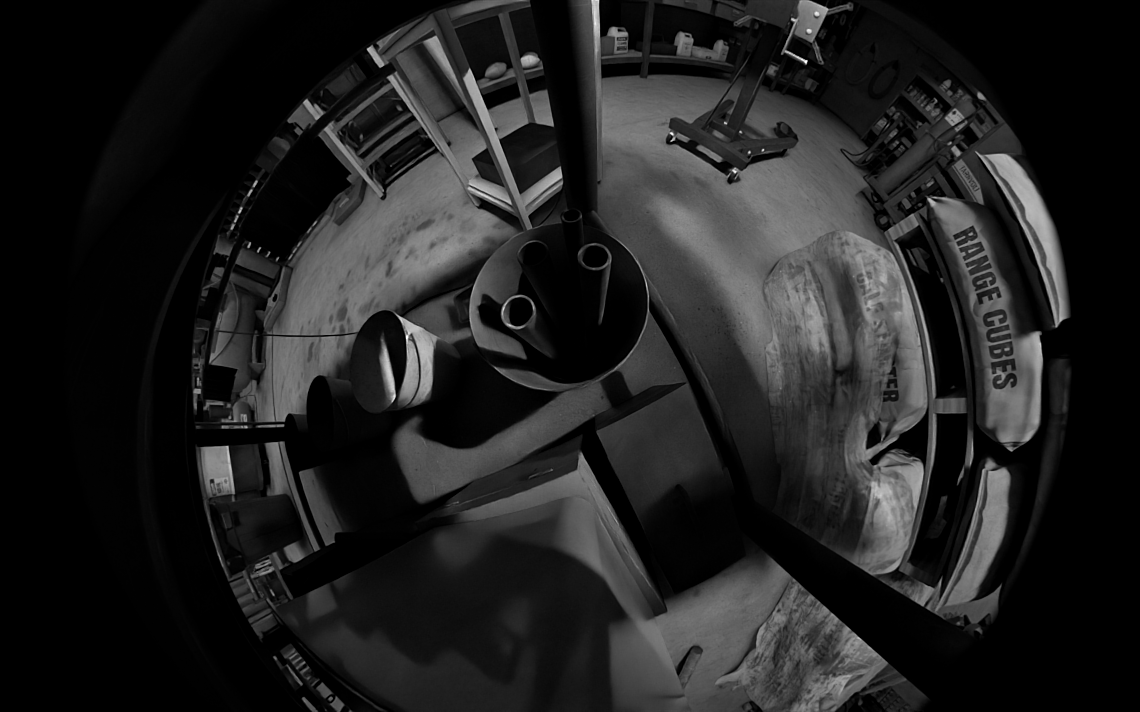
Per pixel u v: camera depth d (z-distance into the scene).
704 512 0.321
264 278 0.919
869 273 0.214
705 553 0.297
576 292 0.433
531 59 0.760
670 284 0.644
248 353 0.852
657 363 0.609
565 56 0.143
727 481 0.329
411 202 0.908
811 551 0.141
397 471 0.646
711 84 0.958
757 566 0.405
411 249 0.821
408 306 0.759
